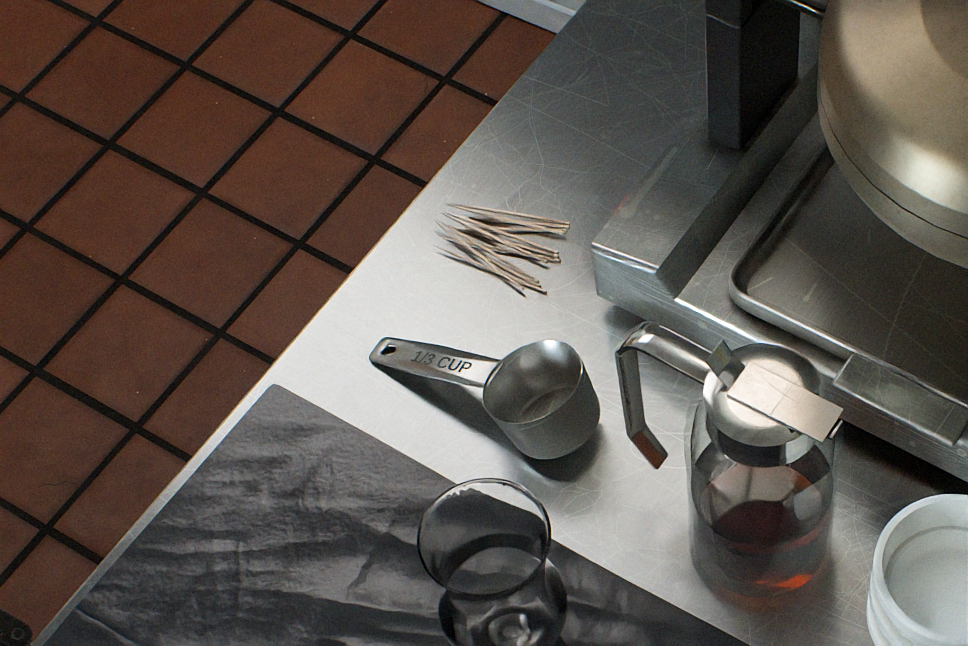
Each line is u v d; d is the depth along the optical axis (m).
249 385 2.049
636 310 0.967
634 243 0.937
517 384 0.950
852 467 0.941
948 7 0.803
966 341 0.915
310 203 2.177
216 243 2.149
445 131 2.231
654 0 1.105
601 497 0.933
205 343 2.078
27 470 1.996
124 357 2.069
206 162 2.210
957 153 0.772
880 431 0.926
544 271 1.005
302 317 2.094
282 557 0.917
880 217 0.828
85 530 1.958
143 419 2.029
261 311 2.099
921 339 0.916
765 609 0.901
